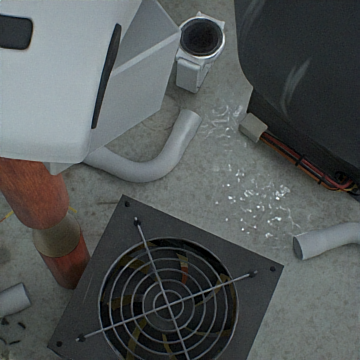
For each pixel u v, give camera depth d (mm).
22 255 714
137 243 633
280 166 751
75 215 728
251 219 733
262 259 632
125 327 609
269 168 750
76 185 738
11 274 707
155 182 741
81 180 740
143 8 284
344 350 695
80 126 216
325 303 708
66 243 570
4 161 379
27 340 688
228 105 771
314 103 144
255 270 629
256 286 624
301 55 137
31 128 214
